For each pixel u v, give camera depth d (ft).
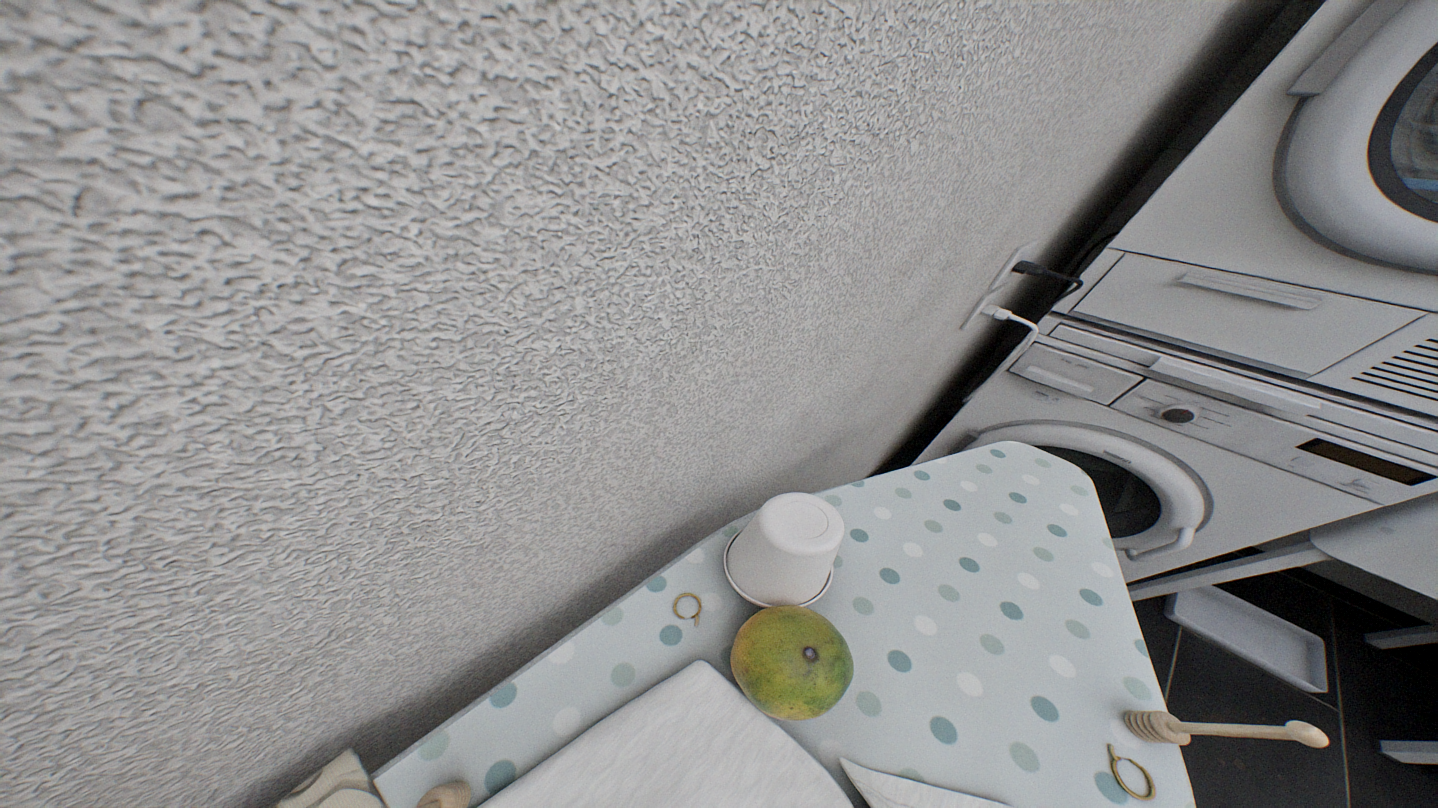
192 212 0.295
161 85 0.255
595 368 0.669
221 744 0.682
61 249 0.270
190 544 0.443
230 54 0.263
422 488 0.600
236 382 0.376
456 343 0.488
